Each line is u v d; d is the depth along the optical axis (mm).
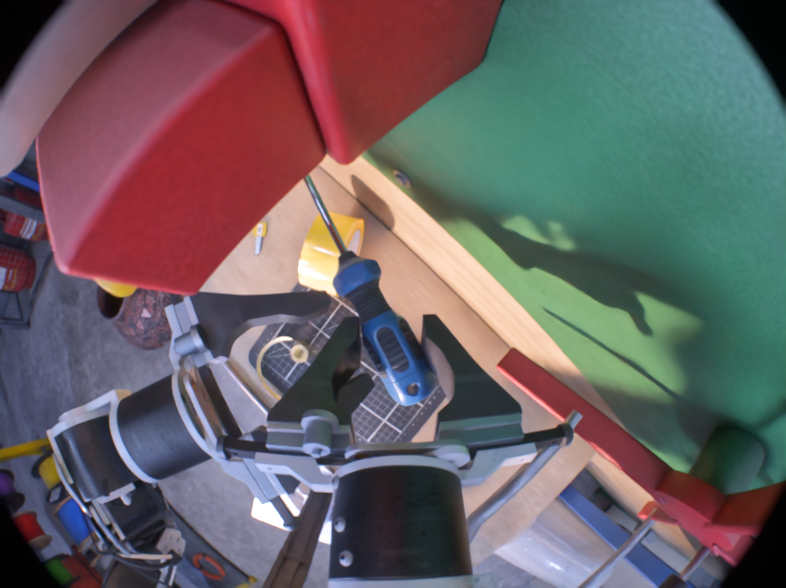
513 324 361
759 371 65
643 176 80
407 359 192
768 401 61
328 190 478
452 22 62
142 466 122
